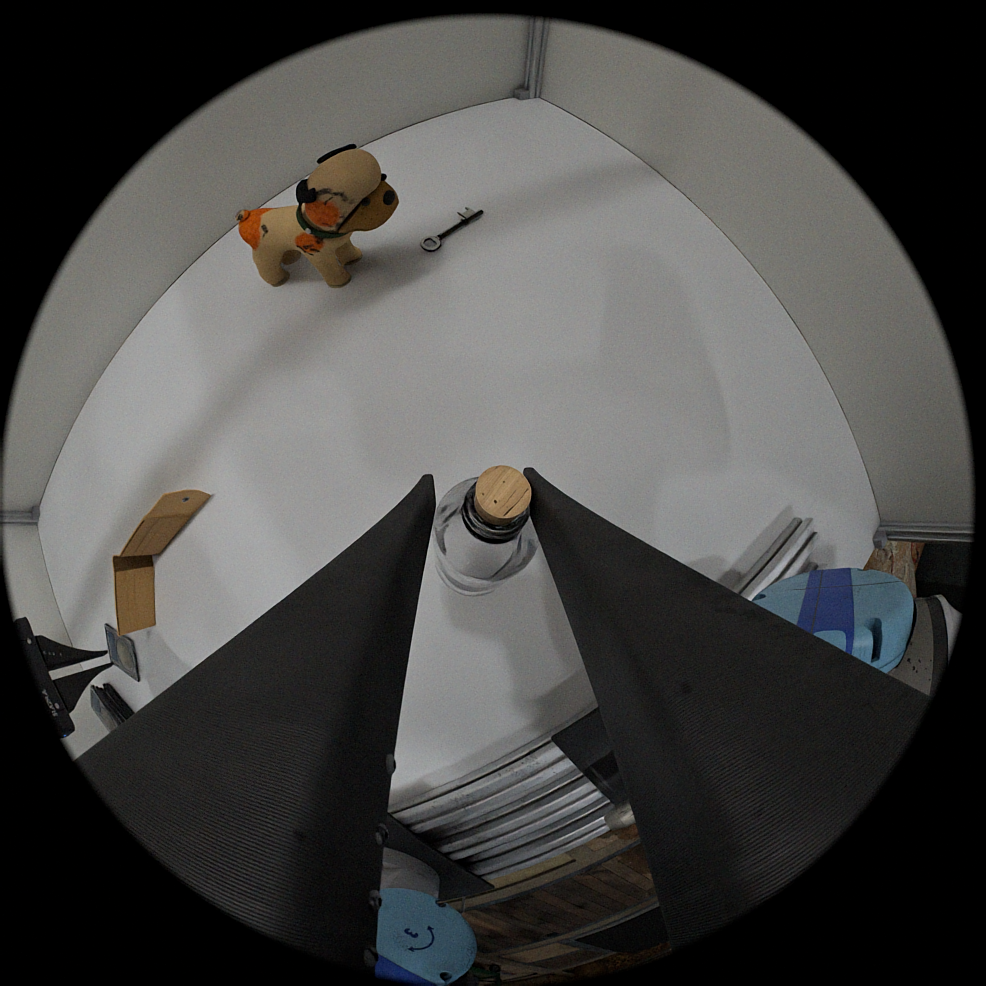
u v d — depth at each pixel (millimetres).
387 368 294
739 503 292
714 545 291
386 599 53
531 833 281
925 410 162
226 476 291
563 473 292
